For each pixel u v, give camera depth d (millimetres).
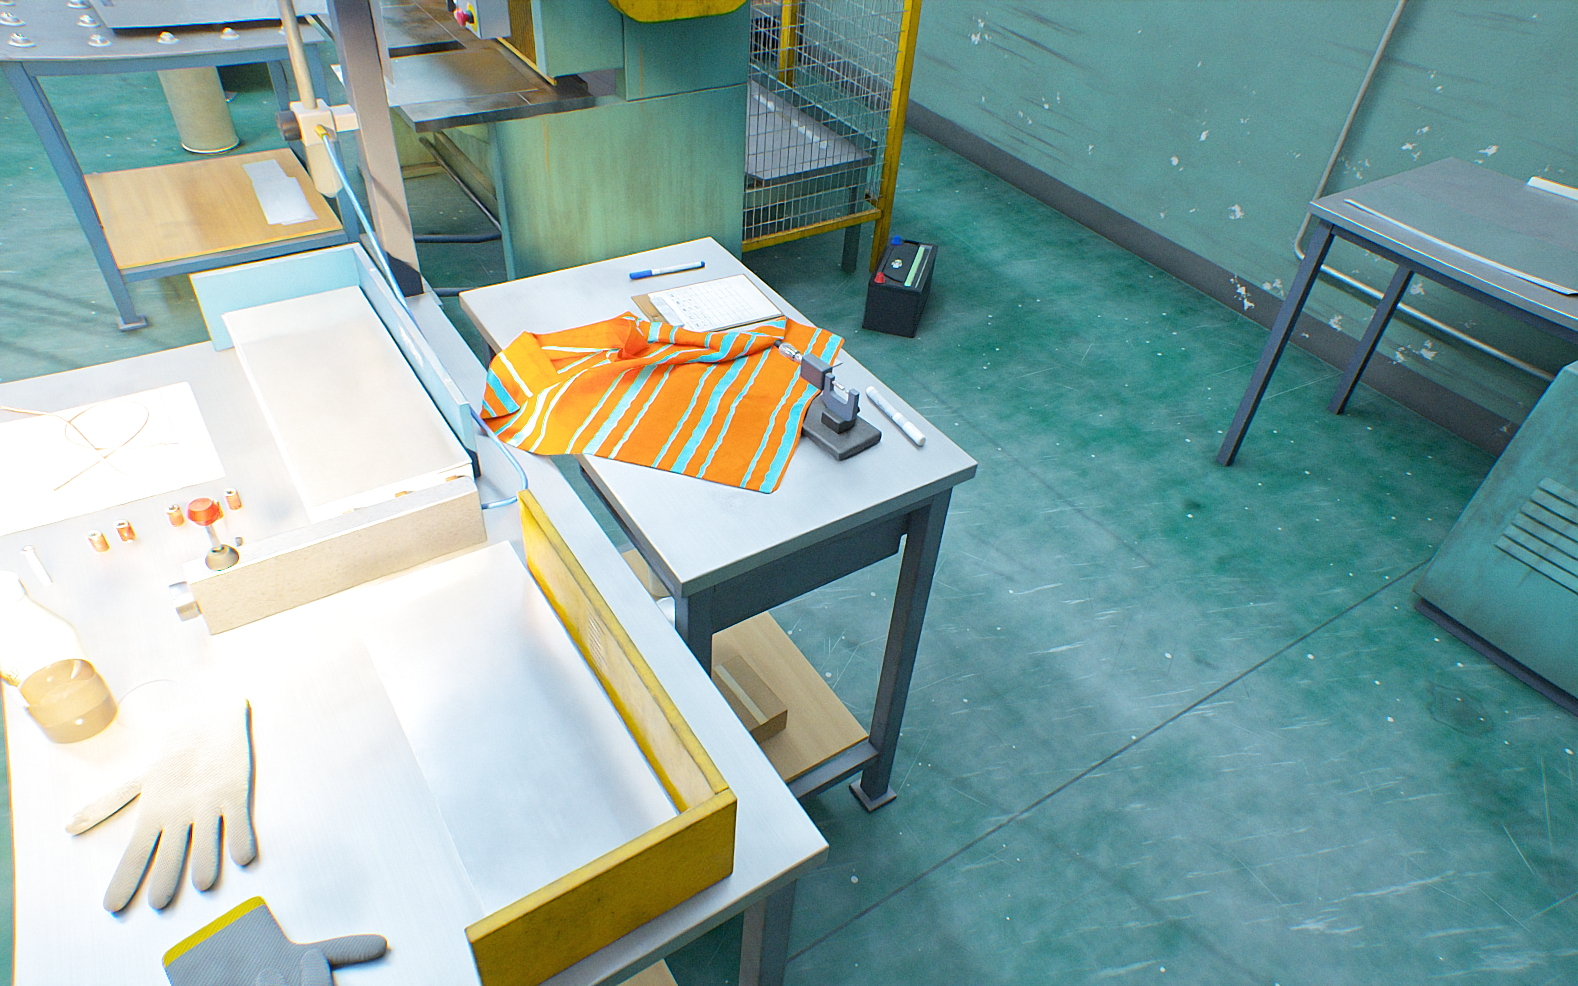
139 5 2973
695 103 2915
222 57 2883
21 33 2774
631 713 1105
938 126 4721
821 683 2047
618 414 1531
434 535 1297
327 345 1556
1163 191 3814
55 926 945
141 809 1013
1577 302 2188
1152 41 3663
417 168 4083
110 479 1389
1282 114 3348
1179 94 3638
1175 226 3817
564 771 1073
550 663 1180
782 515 1385
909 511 1513
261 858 998
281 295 1641
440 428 1422
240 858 982
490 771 1067
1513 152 2854
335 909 965
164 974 915
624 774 1075
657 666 1209
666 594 2189
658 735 1042
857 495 1429
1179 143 3697
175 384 1563
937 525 1581
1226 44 3435
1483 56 2848
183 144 4123
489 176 3504
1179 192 3759
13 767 1060
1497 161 2889
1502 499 2306
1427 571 2502
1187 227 3775
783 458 1478
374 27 1543
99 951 929
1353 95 3146
